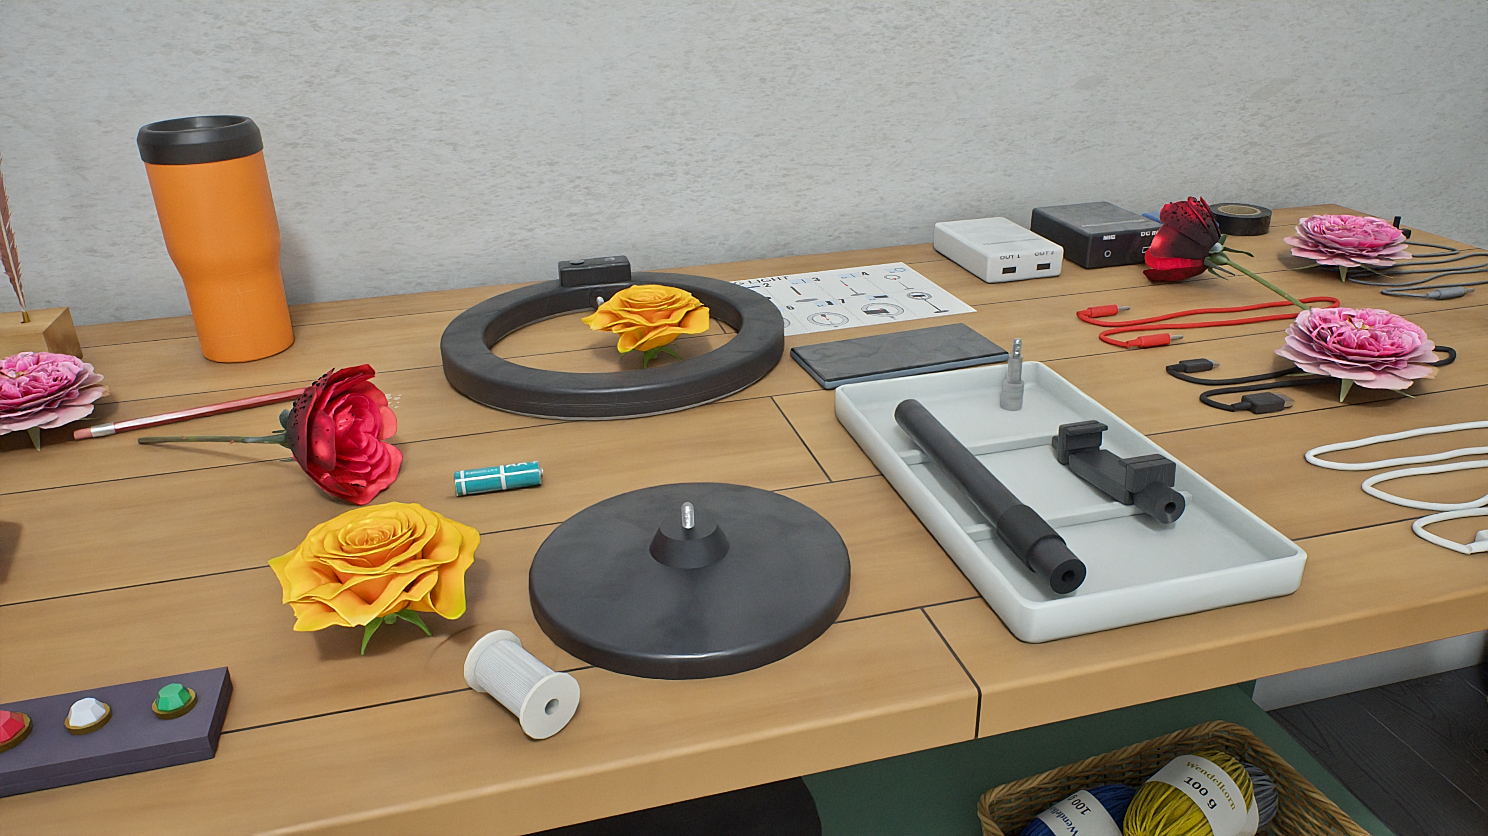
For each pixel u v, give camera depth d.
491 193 0.966
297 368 0.798
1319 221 0.946
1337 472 0.614
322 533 0.481
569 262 0.896
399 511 0.494
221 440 0.641
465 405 0.729
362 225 0.949
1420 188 1.235
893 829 1.134
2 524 0.594
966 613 0.497
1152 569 0.520
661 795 0.425
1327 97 1.153
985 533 0.546
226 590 0.529
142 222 0.902
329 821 0.390
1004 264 0.939
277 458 0.661
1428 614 0.503
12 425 0.663
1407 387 0.674
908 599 0.509
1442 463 0.621
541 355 0.811
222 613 0.511
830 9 0.977
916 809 1.159
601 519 0.556
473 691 0.454
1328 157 1.184
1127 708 1.299
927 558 0.541
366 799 0.399
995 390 0.719
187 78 0.867
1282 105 1.142
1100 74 1.073
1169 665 0.471
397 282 0.977
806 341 0.826
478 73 0.922
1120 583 0.510
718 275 0.986
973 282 0.951
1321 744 1.473
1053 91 1.067
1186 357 0.779
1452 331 0.814
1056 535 0.502
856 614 0.499
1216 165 1.151
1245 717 1.280
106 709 0.426
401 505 0.508
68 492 0.626
